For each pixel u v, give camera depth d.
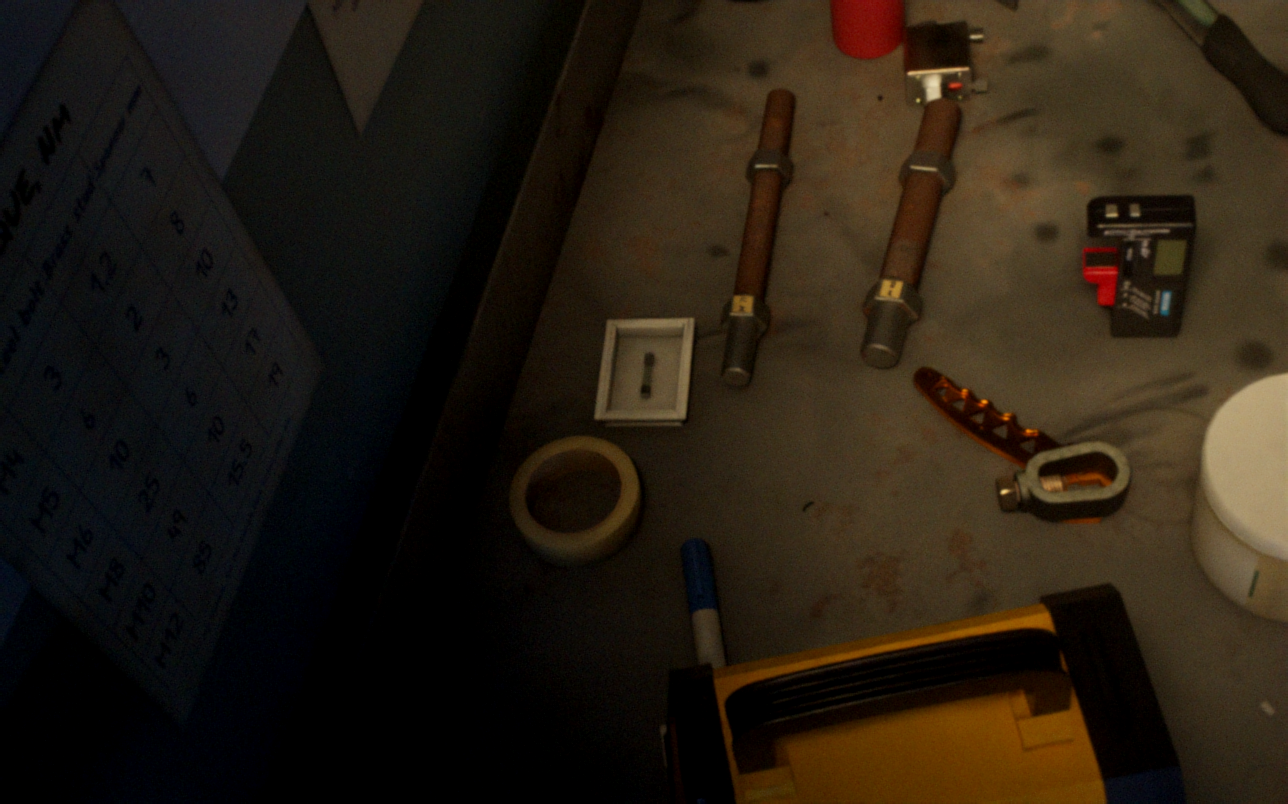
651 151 1.192
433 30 0.989
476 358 1.020
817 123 1.179
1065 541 0.968
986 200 1.116
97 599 0.712
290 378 0.860
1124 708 0.719
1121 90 1.149
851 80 1.197
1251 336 1.023
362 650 0.904
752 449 1.039
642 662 0.971
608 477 1.045
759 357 1.076
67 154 0.658
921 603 0.962
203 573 0.796
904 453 1.019
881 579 0.974
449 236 1.047
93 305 0.686
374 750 0.934
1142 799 0.714
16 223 0.633
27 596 0.667
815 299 1.094
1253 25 1.161
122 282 0.705
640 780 0.931
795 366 1.068
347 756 0.899
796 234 1.127
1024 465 0.992
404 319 0.994
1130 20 1.183
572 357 1.102
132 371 0.719
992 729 0.736
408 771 0.958
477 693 0.978
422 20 0.972
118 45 0.683
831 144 1.166
